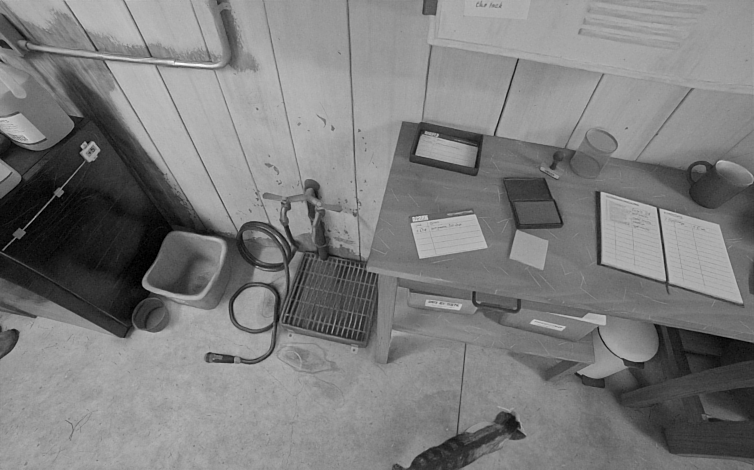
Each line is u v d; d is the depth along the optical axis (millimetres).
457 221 822
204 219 1729
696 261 754
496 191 876
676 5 466
